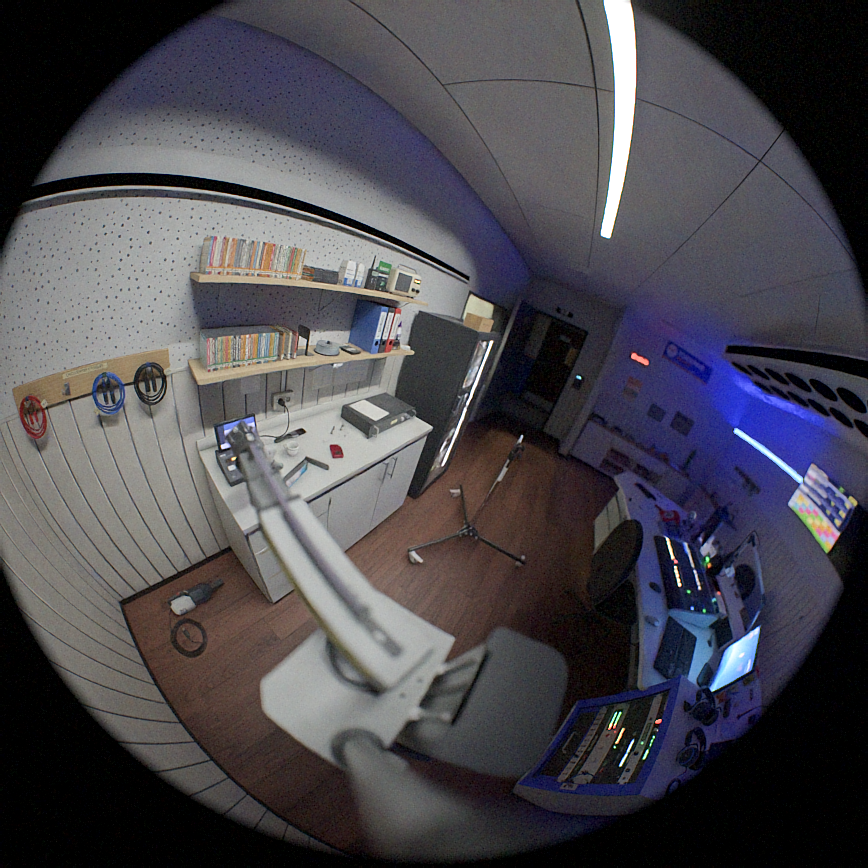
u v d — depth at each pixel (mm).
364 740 163
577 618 1476
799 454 907
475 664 267
